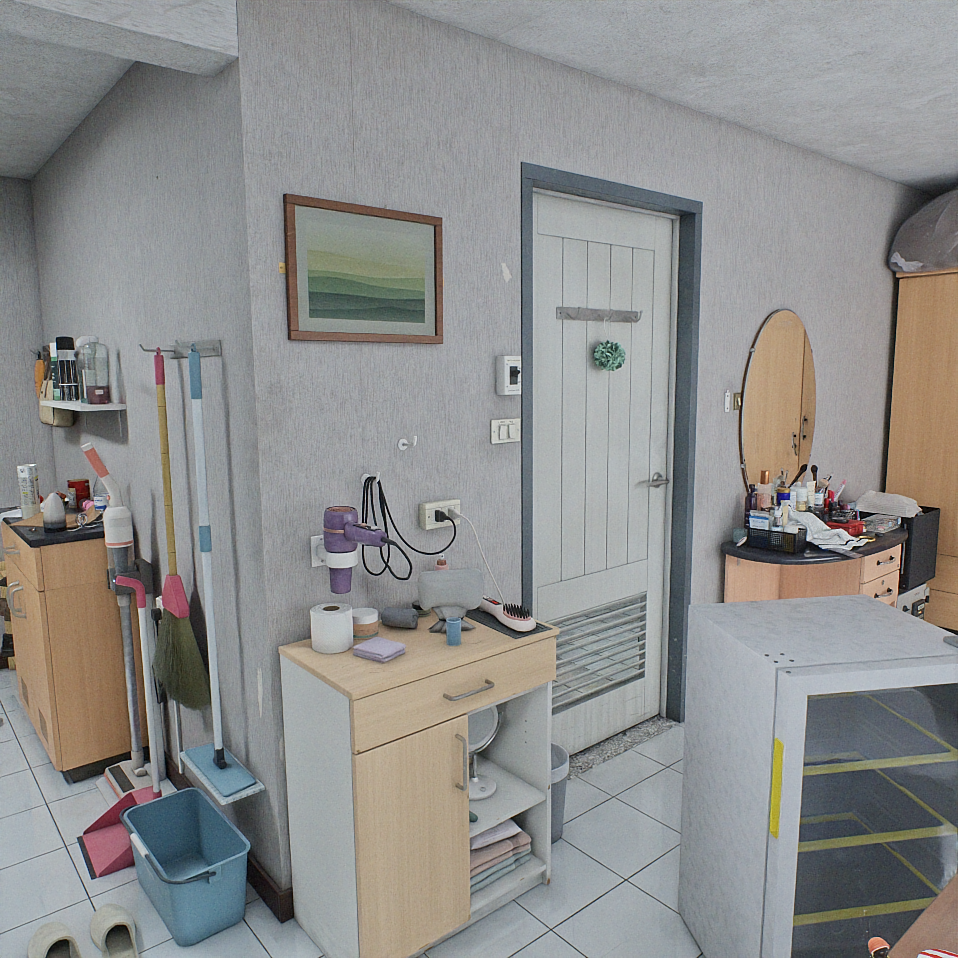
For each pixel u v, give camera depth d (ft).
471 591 6.366
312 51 5.875
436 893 5.981
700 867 6.032
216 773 6.701
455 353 7.073
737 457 10.306
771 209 10.204
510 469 7.669
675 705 10.103
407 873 5.769
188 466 7.263
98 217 8.879
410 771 5.682
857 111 9.015
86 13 4.880
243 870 6.437
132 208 7.835
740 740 5.317
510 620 6.423
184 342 7.009
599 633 13.517
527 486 7.818
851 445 12.454
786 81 8.050
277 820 6.421
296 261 5.911
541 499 8.432
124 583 7.298
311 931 6.268
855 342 12.163
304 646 6.157
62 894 6.859
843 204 11.450
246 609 6.475
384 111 6.331
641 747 9.449
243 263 5.816
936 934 3.051
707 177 9.232
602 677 9.439
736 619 5.747
